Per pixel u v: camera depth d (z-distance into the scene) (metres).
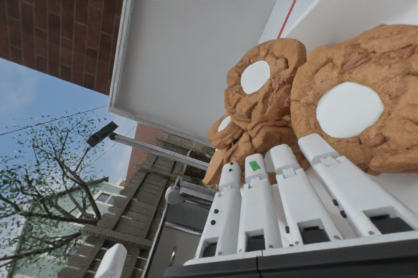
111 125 0.571
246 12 0.697
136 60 0.766
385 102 0.101
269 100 0.184
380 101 0.103
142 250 2.657
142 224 3.043
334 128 0.125
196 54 0.755
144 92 0.817
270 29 0.616
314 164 0.090
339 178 0.071
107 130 0.546
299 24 0.219
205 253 0.071
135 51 0.753
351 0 0.168
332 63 0.124
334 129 0.125
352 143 0.115
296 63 0.164
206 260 0.056
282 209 0.155
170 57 0.760
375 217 0.060
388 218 0.050
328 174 0.076
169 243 0.508
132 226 2.944
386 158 0.099
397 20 0.159
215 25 0.715
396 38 0.098
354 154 0.113
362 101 0.110
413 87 0.089
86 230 2.495
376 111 0.104
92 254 2.336
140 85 0.805
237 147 0.178
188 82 0.799
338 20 0.190
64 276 2.074
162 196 3.822
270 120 0.171
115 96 0.795
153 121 0.841
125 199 3.337
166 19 0.708
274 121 0.169
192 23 0.713
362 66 0.109
